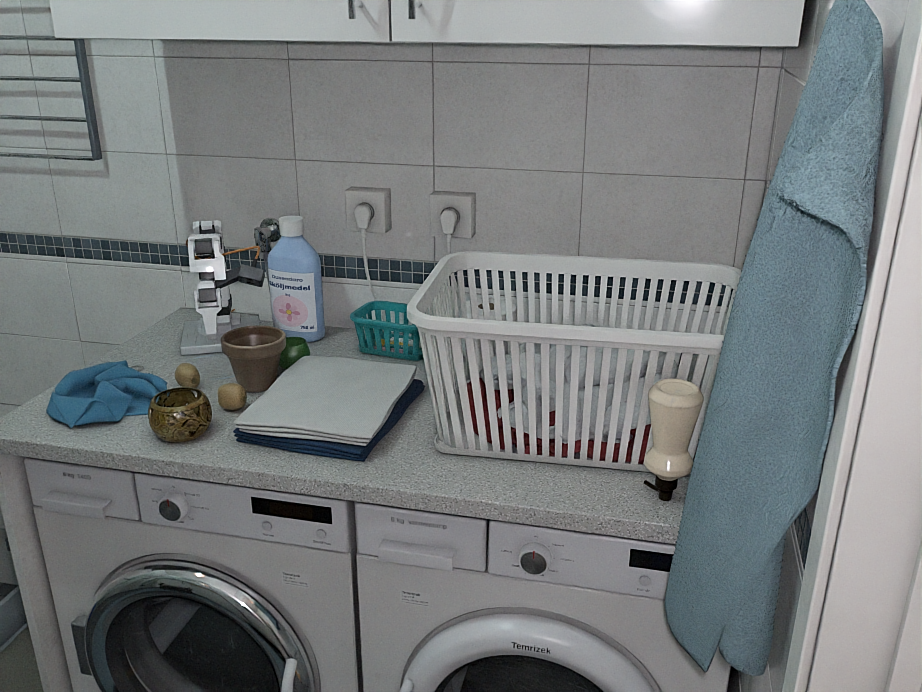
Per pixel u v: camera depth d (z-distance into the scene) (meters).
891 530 0.790
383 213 1.753
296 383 1.491
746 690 1.254
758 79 1.536
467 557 1.347
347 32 1.348
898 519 0.785
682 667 1.333
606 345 1.209
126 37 1.437
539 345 1.505
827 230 0.822
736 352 0.892
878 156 0.734
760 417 0.896
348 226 1.781
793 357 0.871
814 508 0.891
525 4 1.271
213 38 1.402
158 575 1.469
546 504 1.221
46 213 1.994
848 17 0.755
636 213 1.675
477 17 1.294
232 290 1.952
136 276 1.999
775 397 0.886
